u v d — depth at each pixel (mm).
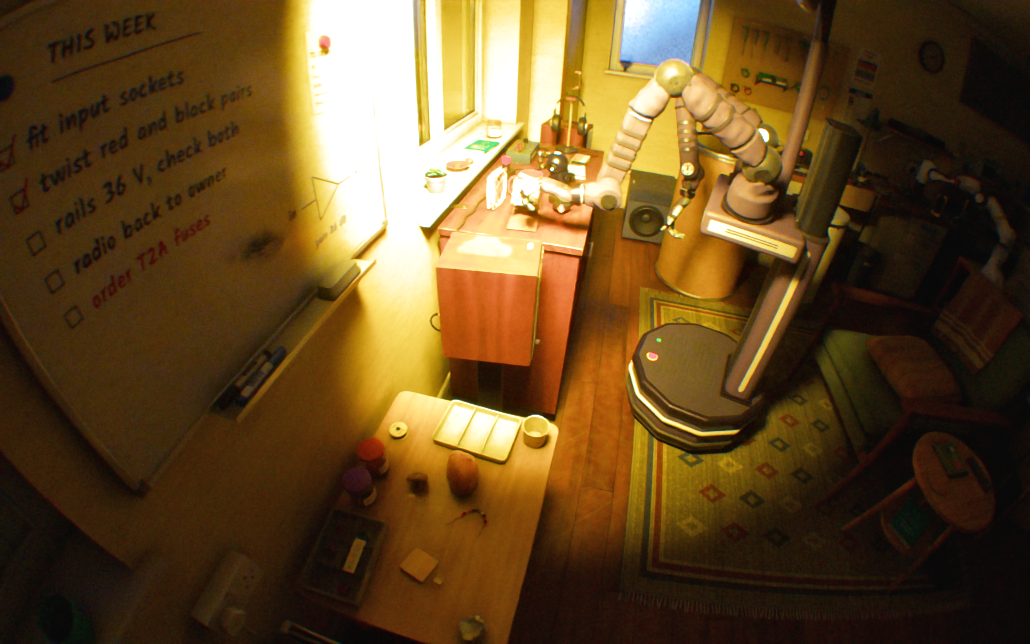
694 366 1750
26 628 288
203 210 507
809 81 987
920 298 2747
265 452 742
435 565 885
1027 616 722
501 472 1088
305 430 870
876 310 2593
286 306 732
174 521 523
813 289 2370
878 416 1304
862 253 2813
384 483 1045
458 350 1246
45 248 294
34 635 288
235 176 550
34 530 381
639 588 1278
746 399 1583
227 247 566
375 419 1215
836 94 2498
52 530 418
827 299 2663
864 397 1390
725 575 1293
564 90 2306
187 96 428
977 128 2136
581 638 1159
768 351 1422
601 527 1464
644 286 2667
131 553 436
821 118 2646
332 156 771
